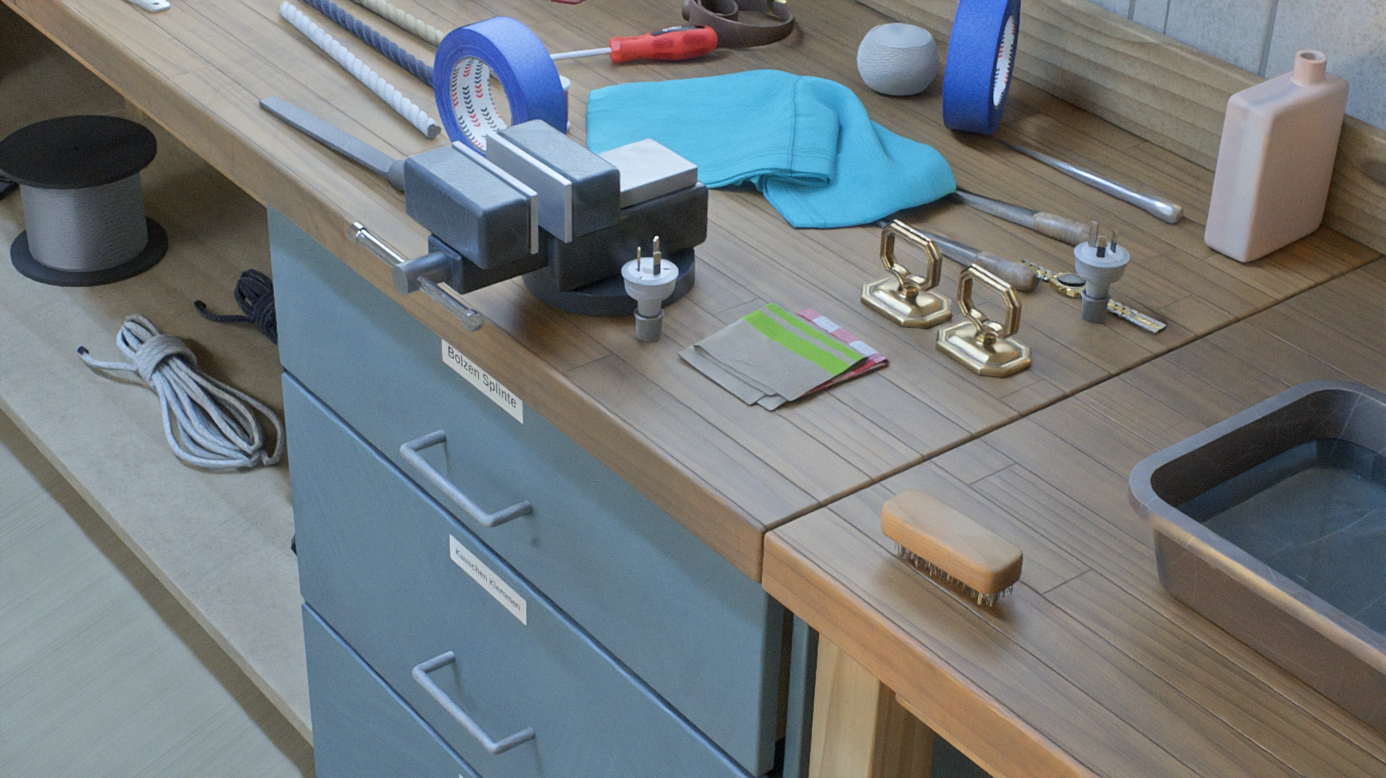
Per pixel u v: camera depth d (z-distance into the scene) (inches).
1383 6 65.02
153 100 76.33
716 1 79.96
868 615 51.32
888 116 74.26
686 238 63.91
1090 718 48.25
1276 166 64.53
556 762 69.37
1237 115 64.13
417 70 75.49
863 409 58.66
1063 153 72.21
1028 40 76.06
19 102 139.58
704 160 70.24
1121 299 64.08
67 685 102.37
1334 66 67.13
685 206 63.30
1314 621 47.30
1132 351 61.59
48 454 107.08
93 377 112.22
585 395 58.90
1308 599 47.57
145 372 109.79
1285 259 66.43
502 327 61.77
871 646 51.61
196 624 106.45
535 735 69.97
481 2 81.74
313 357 74.57
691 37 77.02
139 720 100.44
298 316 74.49
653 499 57.54
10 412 110.01
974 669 49.57
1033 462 56.73
